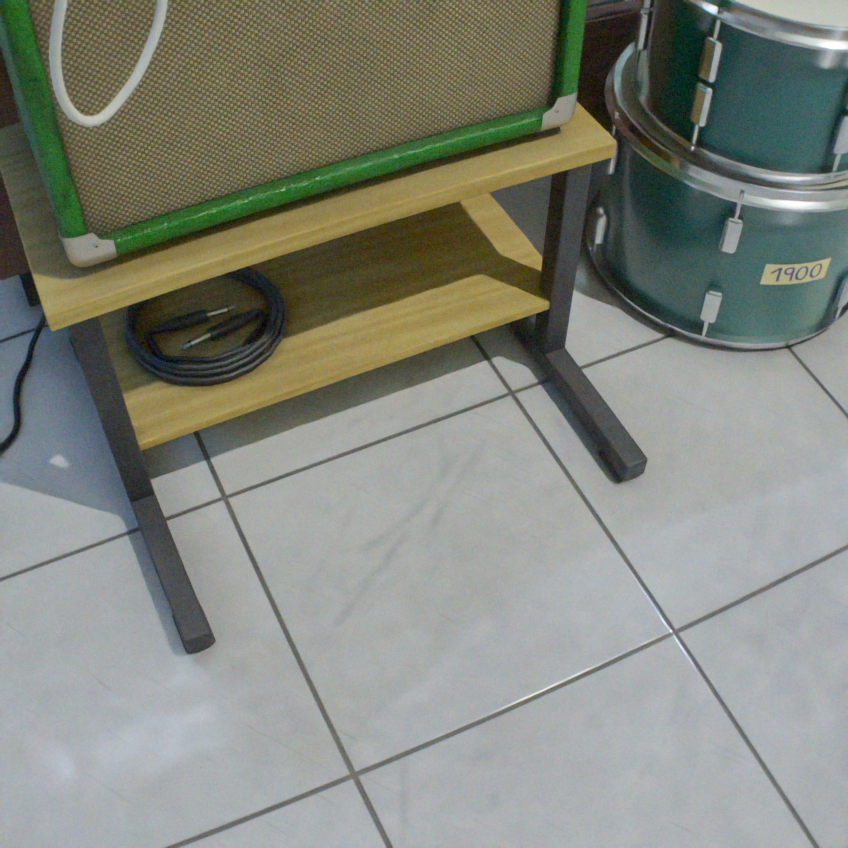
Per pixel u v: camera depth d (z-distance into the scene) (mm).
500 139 863
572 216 960
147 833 828
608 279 1187
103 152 723
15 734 878
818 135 935
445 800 849
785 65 881
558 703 902
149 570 981
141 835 827
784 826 828
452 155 878
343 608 959
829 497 1030
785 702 898
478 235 1101
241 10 687
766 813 836
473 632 944
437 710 898
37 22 627
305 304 1040
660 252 1100
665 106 1003
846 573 976
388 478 1045
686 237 1062
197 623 913
